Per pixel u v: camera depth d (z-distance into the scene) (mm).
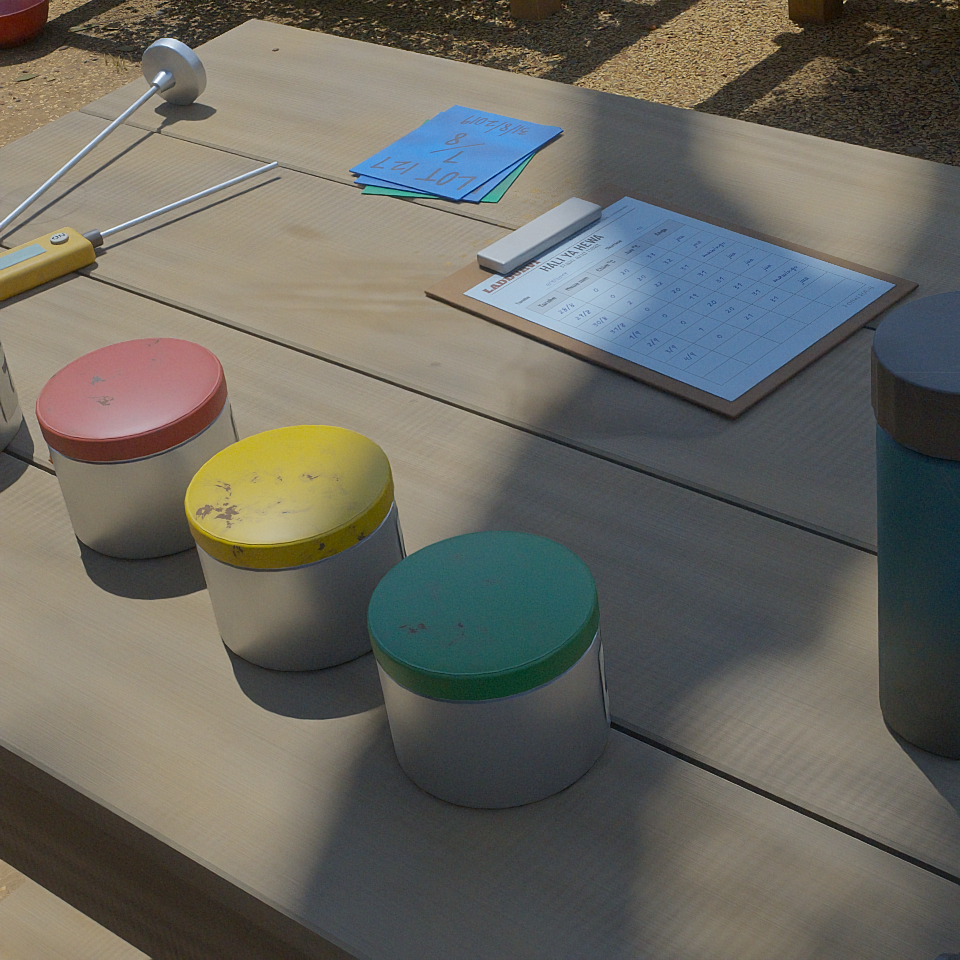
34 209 1347
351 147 1365
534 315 1129
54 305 1226
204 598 953
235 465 904
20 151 1433
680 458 999
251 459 906
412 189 1291
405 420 1063
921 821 771
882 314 1089
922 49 3288
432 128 1364
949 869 750
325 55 1512
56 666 924
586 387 1066
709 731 830
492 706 771
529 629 777
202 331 1174
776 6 3530
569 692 784
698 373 1054
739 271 1140
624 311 1119
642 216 1213
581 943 742
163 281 1233
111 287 1237
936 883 743
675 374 1056
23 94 3651
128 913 980
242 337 1162
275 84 1477
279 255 1242
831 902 742
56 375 997
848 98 3175
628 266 1162
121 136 1432
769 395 1036
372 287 1190
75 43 3837
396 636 784
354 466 890
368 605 808
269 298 1197
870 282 1110
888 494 742
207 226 1290
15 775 893
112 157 1403
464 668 764
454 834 798
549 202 1254
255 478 893
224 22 3827
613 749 828
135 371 988
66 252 1250
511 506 984
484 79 1433
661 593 911
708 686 853
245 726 871
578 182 1273
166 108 1466
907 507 733
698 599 904
